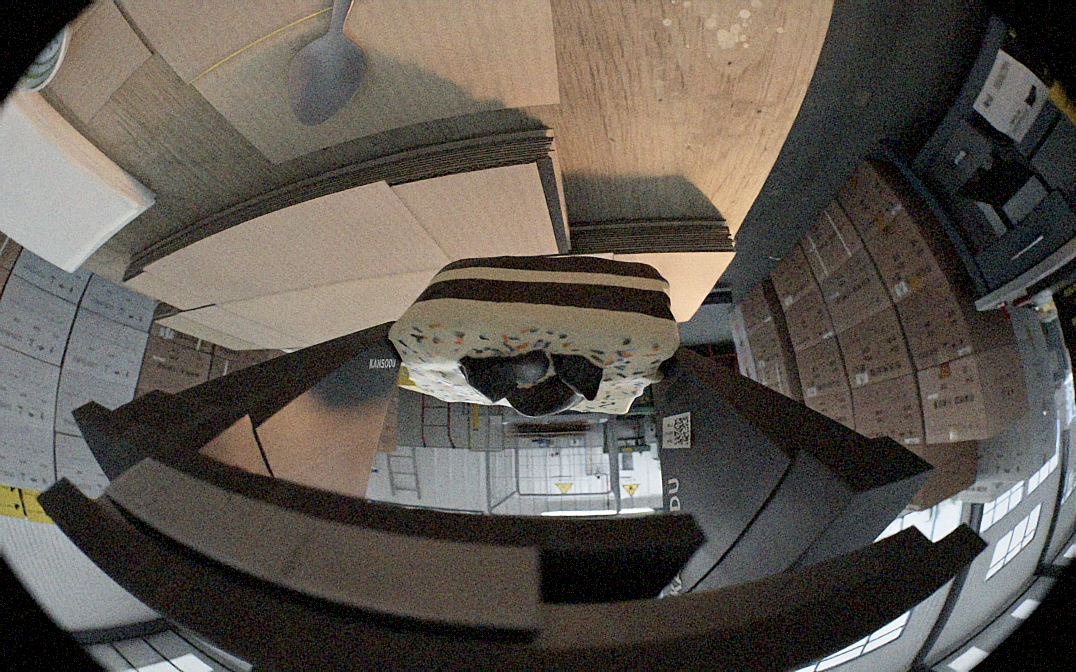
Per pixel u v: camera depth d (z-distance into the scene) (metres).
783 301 1.763
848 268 1.140
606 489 3.826
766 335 2.017
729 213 0.264
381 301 0.346
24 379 0.320
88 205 0.121
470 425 4.354
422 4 0.086
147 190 0.157
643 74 0.137
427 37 0.108
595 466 3.961
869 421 1.024
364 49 0.108
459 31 0.107
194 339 1.298
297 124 0.150
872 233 0.942
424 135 0.181
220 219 0.211
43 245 0.125
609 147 0.197
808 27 0.078
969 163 0.423
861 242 1.021
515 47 0.120
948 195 0.740
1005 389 0.444
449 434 4.056
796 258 1.553
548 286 0.092
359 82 0.124
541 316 0.082
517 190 0.190
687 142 0.188
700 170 0.214
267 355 1.820
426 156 0.186
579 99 0.158
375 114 0.156
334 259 0.255
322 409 0.061
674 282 0.319
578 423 1.954
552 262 0.103
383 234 0.227
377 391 0.091
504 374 0.094
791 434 0.052
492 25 0.105
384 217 0.208
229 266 0.243
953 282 0.609
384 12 0.087
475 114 0.167
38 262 0.392
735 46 0.106
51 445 0.384
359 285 0.306
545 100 0.157
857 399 1.124
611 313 0.084
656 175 0.223
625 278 0.098
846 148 0.824
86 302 0.673
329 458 0.063
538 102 0.159
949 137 0.448
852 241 1.076
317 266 0.263
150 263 0.212
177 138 0.125
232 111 0.123
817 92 0.621
